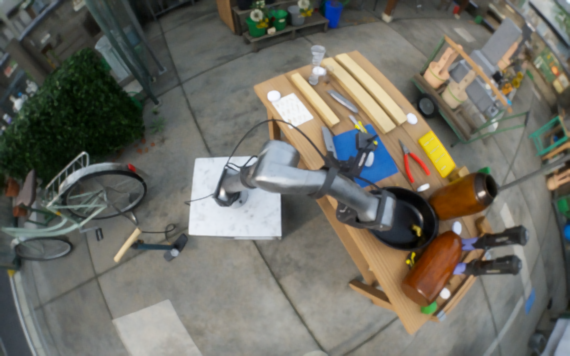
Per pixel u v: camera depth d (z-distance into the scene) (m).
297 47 2.014
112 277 1.211
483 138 1.631
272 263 1.300
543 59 1.761
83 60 0.767
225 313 1.174
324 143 0.735
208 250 1.326
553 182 1.260
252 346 1.089
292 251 1.326
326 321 1.151
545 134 1.782
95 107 0.992
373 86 0.821
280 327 1.143
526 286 0.989
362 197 0.325
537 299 0.861
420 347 1.003
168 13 2.522
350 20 2.283
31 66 0.609
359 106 0.808
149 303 1.165
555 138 1.457
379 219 0.332
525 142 1.670
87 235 1.318
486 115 1.609
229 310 1.182
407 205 0.655
